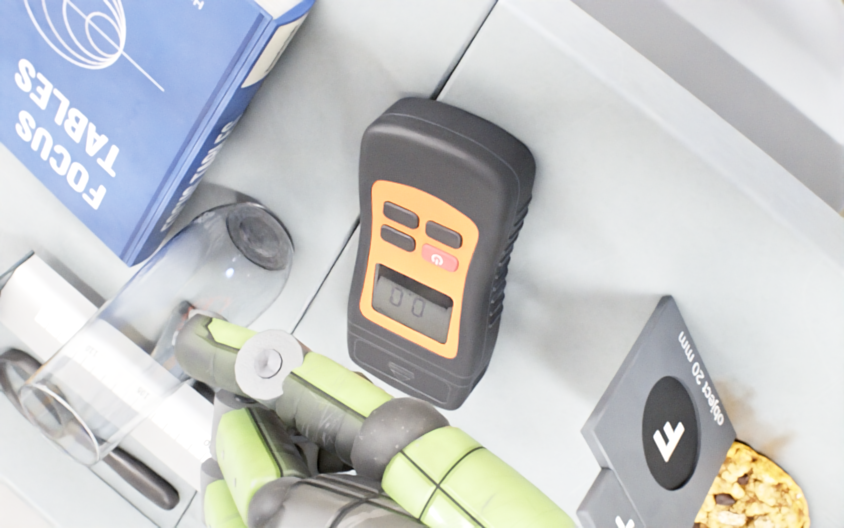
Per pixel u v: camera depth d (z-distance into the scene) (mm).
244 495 226
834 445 442
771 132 697
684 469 433
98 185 558
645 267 440
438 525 203
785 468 465
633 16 701
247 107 508
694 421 444
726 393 458
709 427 449
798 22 641
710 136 402
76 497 855
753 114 697
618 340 473
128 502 871
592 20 415
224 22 438
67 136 547
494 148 424
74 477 864
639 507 402
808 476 460
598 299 465
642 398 413
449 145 420
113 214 567
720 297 429
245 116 512
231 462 239
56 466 863
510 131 435
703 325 442
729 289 424
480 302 463
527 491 209
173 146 505
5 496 857
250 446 236
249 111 509
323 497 212
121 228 571
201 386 688
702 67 697
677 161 402
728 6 660
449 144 420
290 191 528
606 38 411
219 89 464
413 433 220
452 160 419
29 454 859
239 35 438
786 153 700
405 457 215
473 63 424
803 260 397
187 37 455
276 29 428
